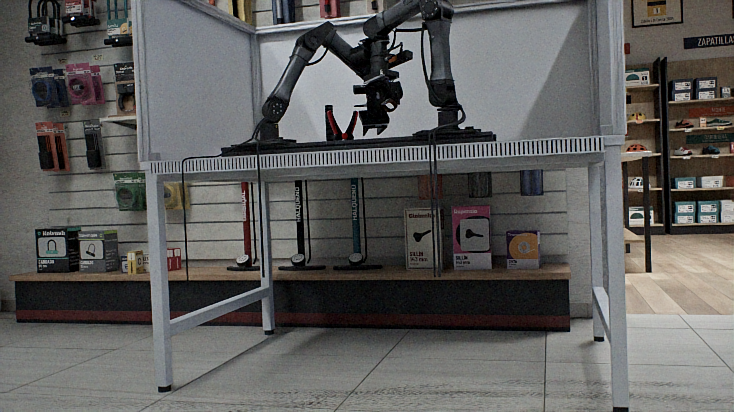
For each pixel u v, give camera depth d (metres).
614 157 1.814
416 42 2.865
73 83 3.614
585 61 2.686
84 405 2.107
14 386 2.356
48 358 2.756
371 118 2.367
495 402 1.974
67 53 3.803
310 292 3.151
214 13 2.659
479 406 1.944
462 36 2.813
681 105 7.513
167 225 3.670
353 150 1.965
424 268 3.085
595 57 2.648
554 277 2.828
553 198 3.129
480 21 2.791
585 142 1.797
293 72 2.175
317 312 3.145
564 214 3.118
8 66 3.934
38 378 2.449
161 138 2.317
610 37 1.797
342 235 3.407
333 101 2.972
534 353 2.515
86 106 3.781
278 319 3.195
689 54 7.530
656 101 7.458
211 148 2.657
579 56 2.692
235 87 2.880
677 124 7.474
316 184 3.435
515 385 2.131
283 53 3.027
